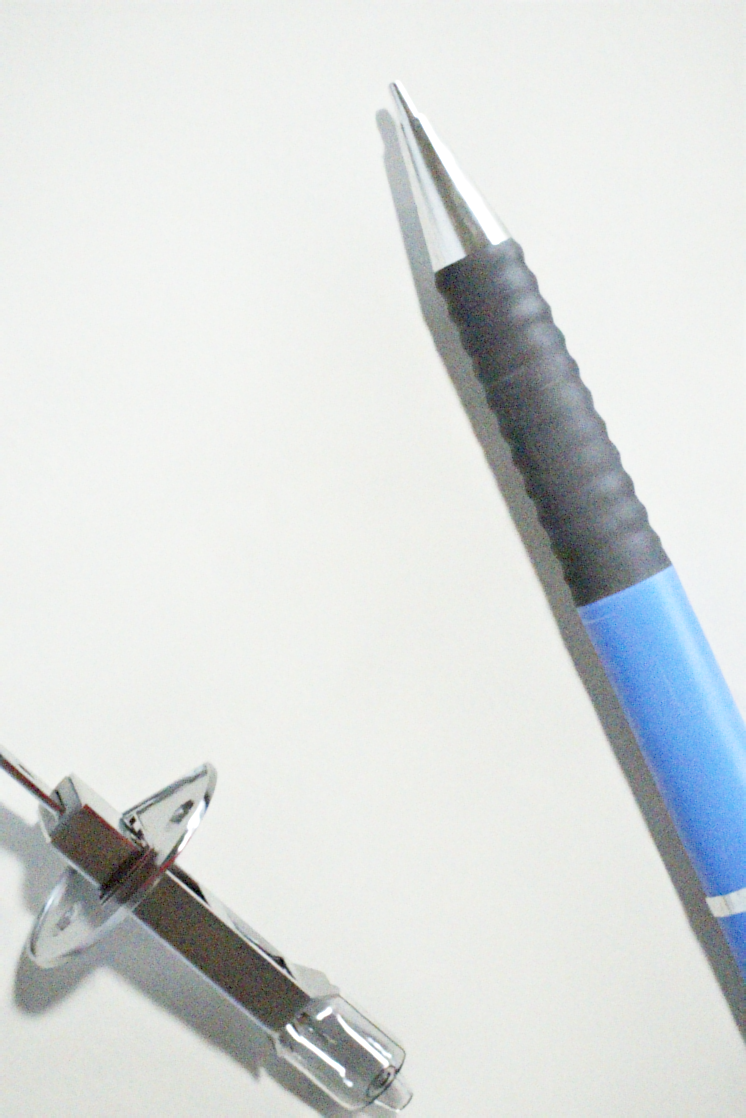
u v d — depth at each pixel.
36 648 0.267
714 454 0.268
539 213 0.267
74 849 0.248
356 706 0.267
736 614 0.268
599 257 0.267
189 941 0.251
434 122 0.266
